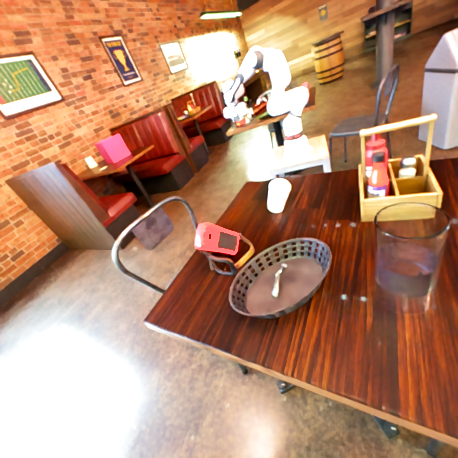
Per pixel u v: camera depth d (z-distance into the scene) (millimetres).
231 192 2881
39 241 3008
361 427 873
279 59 1401
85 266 2714
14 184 2668
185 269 752
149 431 1116
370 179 604
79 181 2316
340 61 5551
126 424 1179
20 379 1679
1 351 2016
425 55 4683
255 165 3298
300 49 8359
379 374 367
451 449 760
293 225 732
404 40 6807
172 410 1153
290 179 978
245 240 738
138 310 1807
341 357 404
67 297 2323
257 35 8568
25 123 2924
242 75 1654
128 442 1111
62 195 2413
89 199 2383
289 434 929
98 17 3799
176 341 1461
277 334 476
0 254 2682
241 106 1976
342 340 424
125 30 4235
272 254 618
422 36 6321
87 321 1922
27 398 1525
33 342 1957
